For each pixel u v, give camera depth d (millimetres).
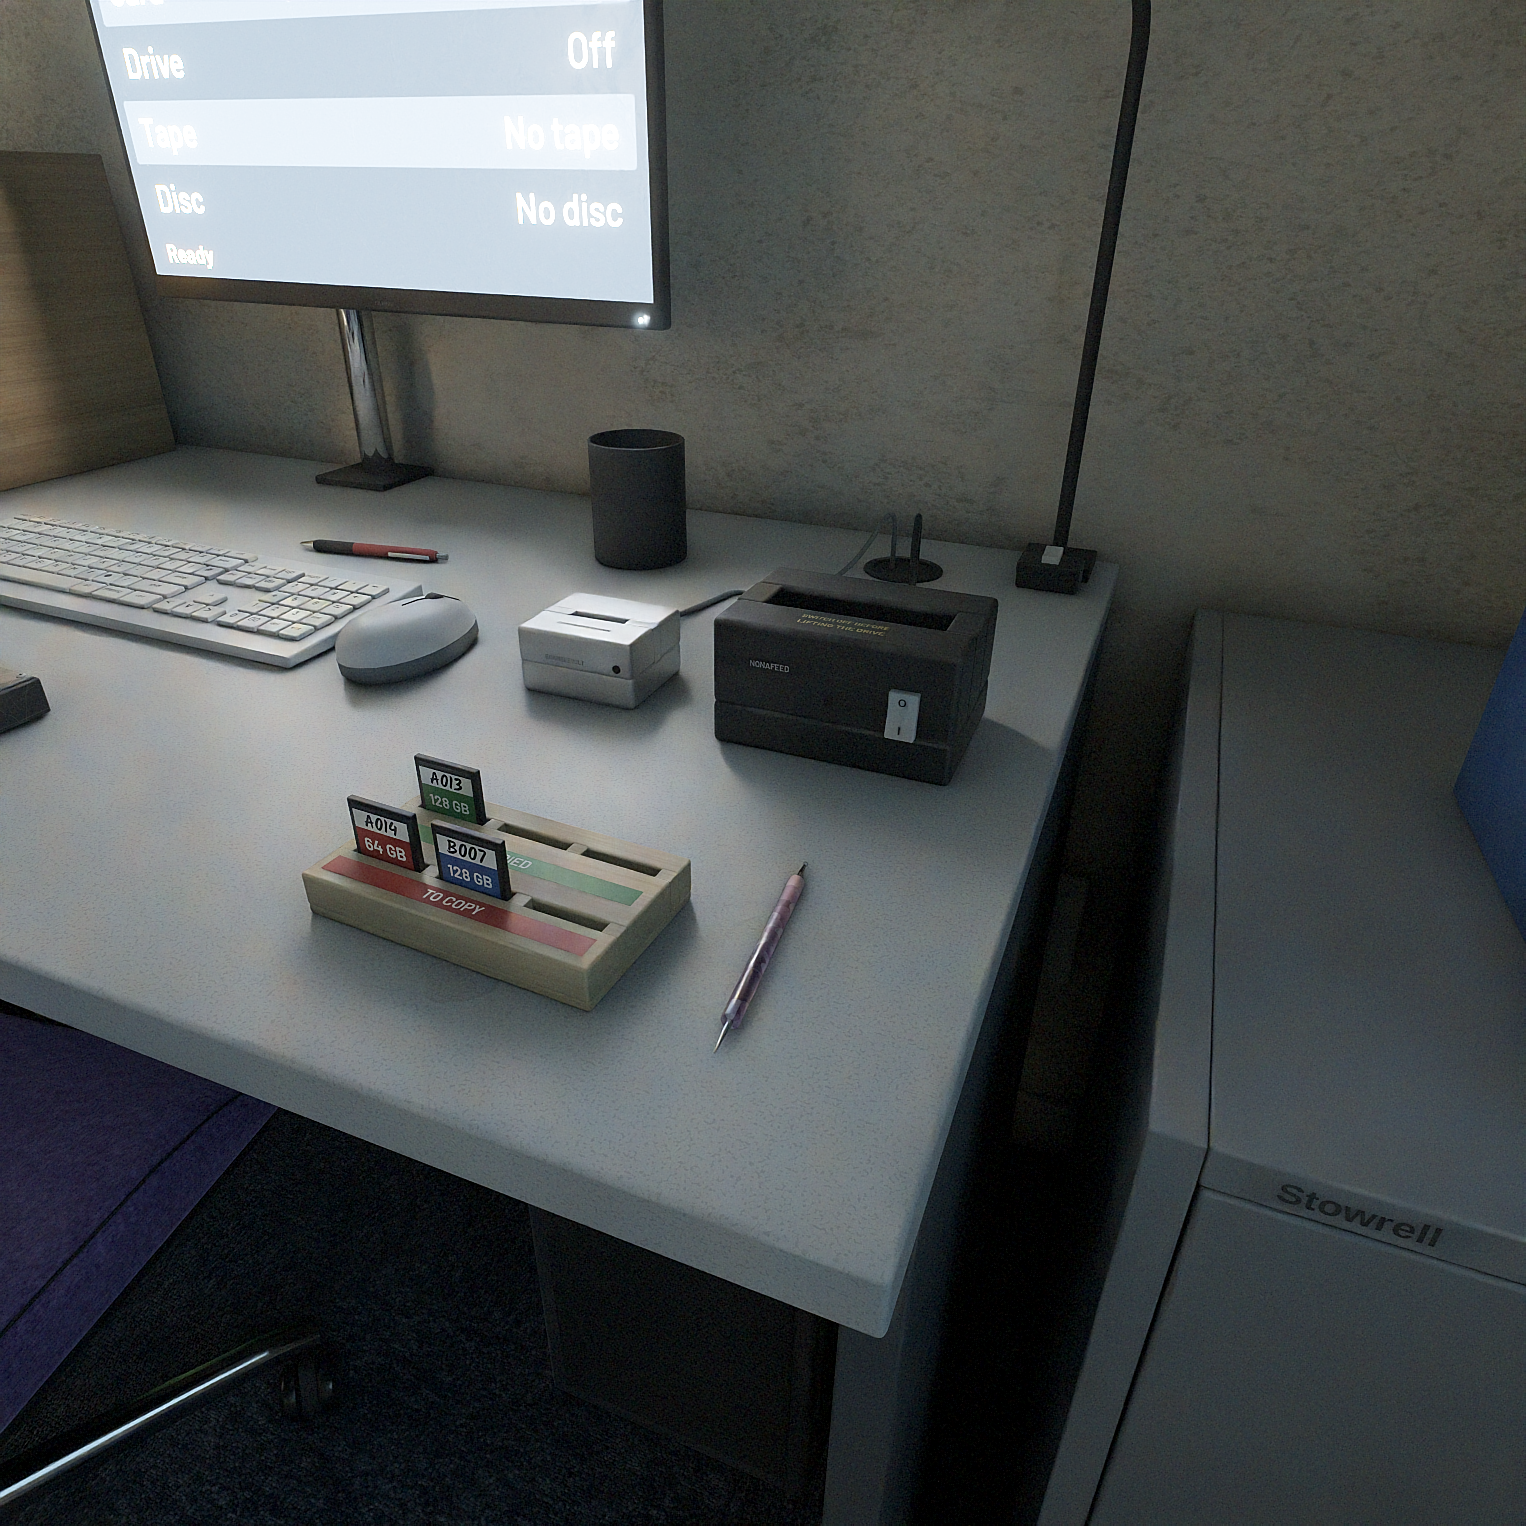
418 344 1087
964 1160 508
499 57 766
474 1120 353
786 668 558
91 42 1072
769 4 826
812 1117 356
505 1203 1179
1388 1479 427
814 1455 650
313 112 841
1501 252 726
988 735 611
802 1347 578
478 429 1107
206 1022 392
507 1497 915
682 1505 912
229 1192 1186
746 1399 624
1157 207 790
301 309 1123
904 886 476
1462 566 821
